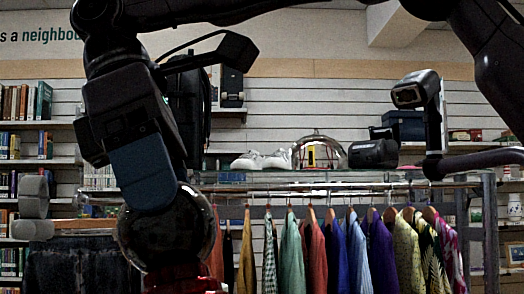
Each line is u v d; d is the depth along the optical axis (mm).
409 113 3709
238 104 3787
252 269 1747
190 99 2026
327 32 4023
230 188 1786
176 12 447
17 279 3385
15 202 3489
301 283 1535
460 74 4036
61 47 3848
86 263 1765
